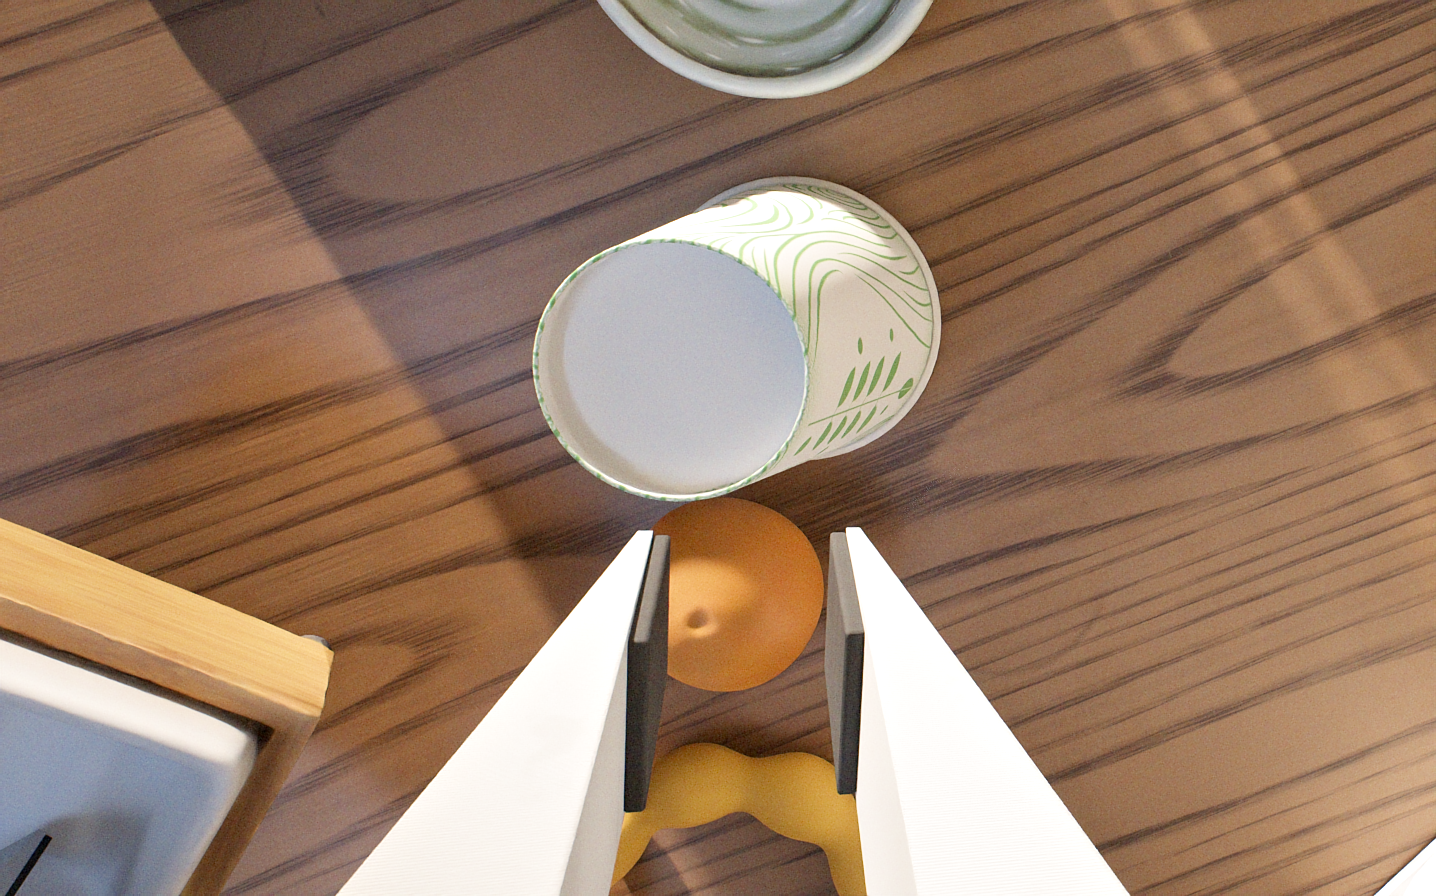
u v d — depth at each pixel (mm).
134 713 286
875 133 364
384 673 382
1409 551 387
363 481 374
